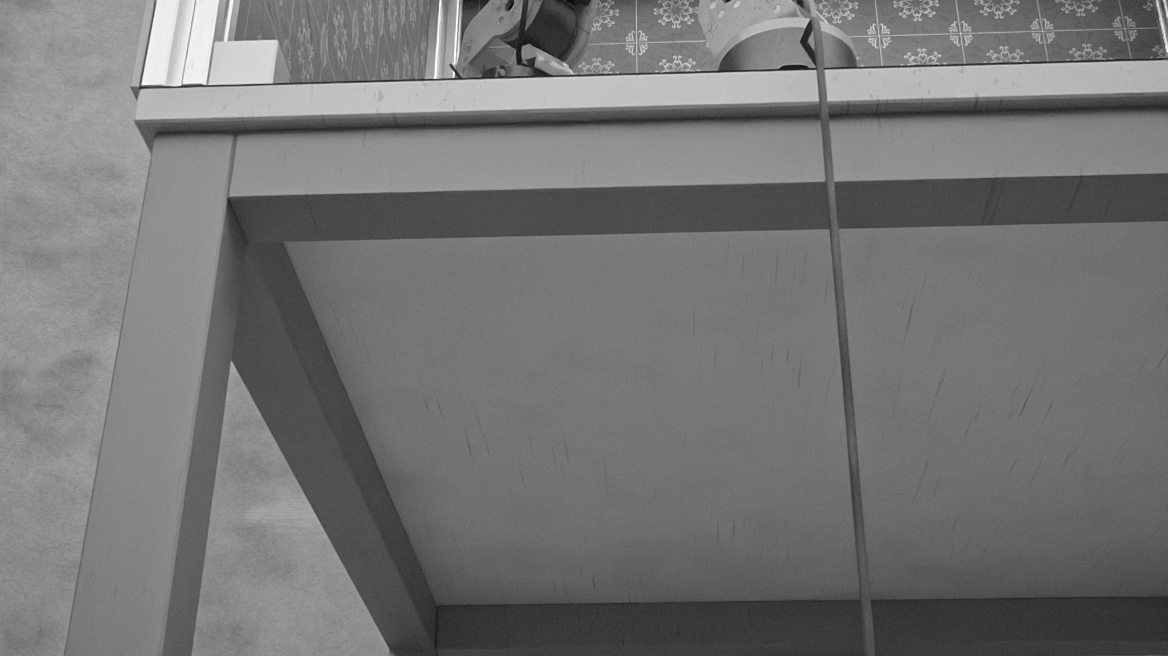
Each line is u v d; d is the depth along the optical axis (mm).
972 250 1035
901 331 1133
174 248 880
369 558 1411
